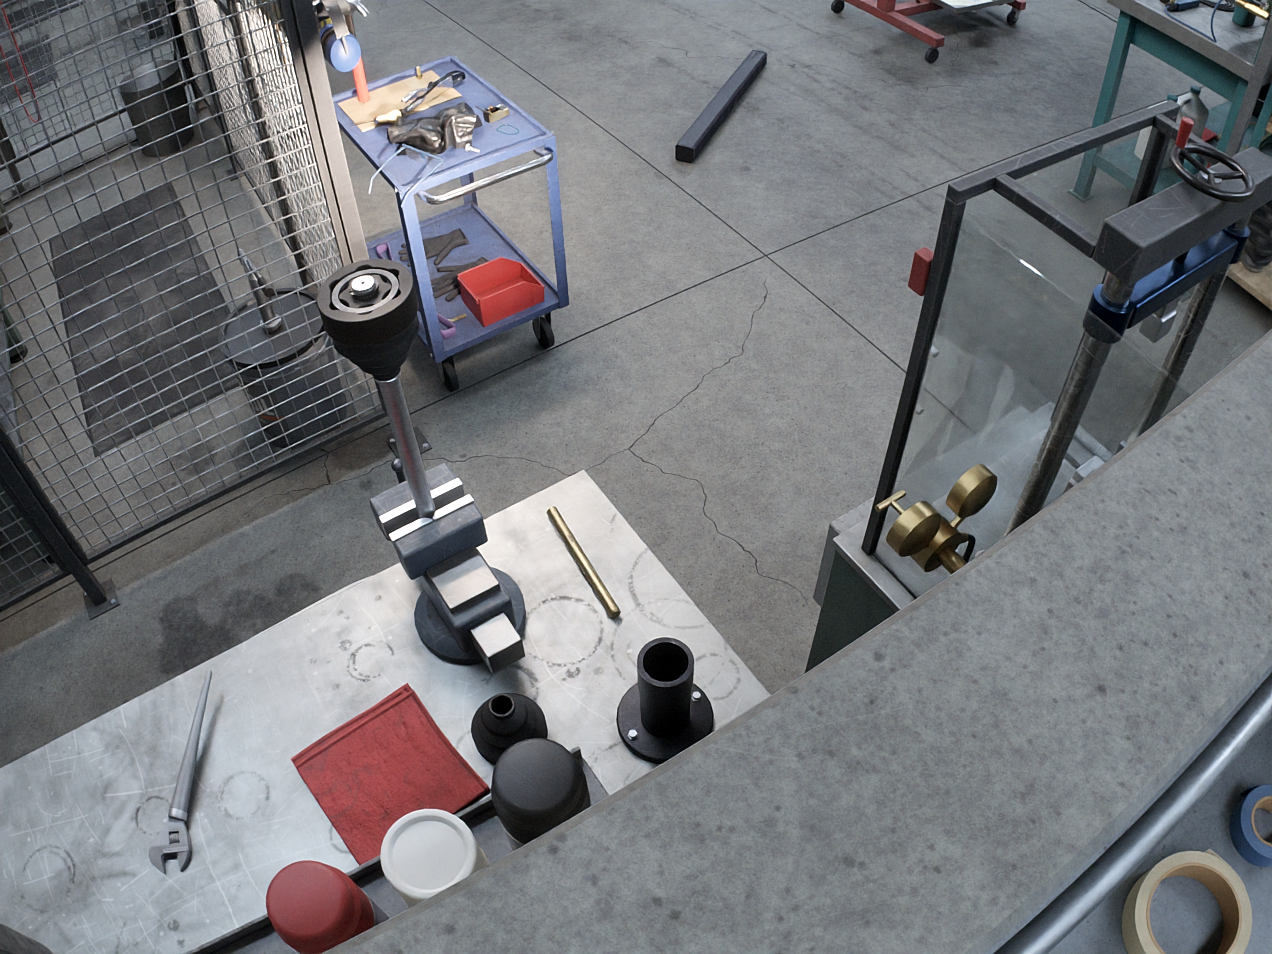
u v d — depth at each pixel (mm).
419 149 2342
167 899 1022
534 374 2876
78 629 2309
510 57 4258
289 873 511
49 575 2216
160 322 3097
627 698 1198
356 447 2705
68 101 4405
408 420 1083
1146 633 434
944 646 436
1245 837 586
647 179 3537
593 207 3424
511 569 1341
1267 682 437
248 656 1251
